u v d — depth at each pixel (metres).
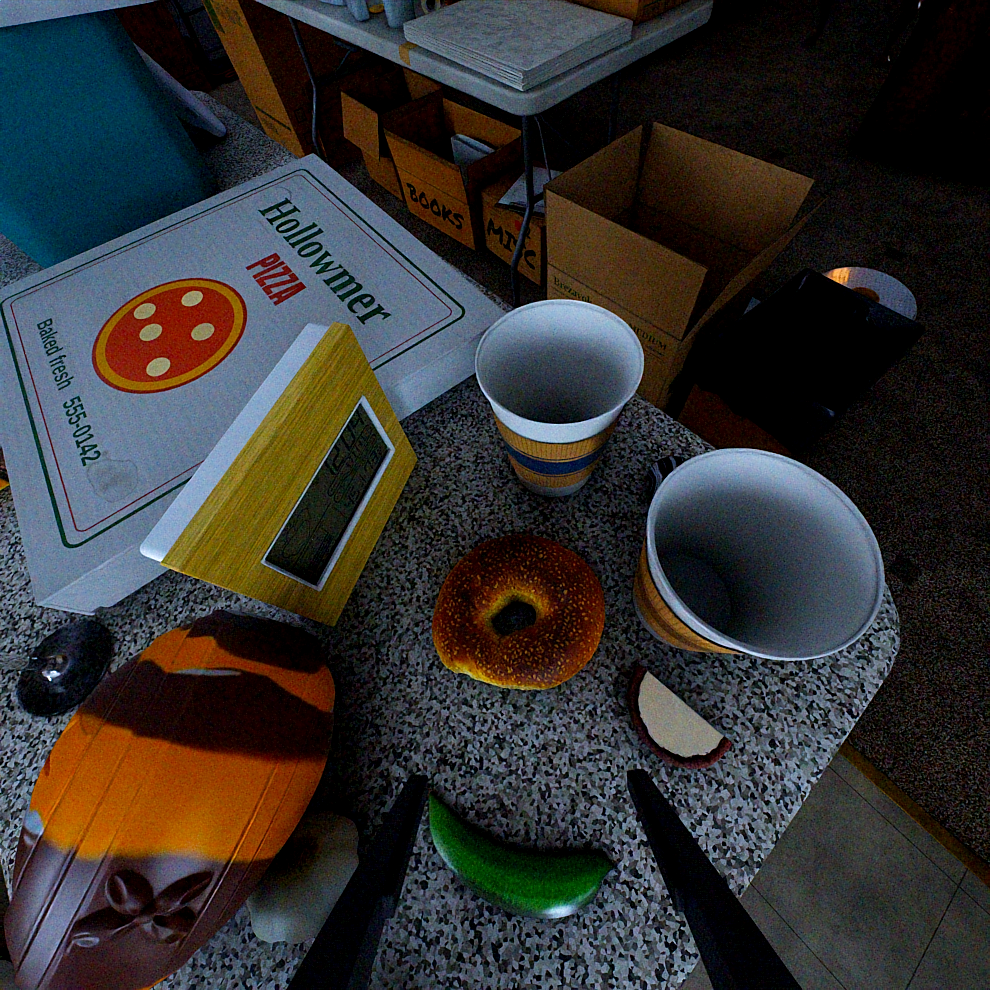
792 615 0.199
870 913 0.842
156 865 0.148
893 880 0.861
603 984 0.194
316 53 2.086
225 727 0.165
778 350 1.250
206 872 0.156
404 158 1.820
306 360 0.204
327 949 0.065
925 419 1.357
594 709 0.245
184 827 0.152
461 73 1.065
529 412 0.312
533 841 0.220
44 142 0.416
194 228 0.429
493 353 0.246
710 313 1.011
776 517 0.211
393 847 0.084
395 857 0.083
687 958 0.196
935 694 1.007
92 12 0.391
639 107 2.431
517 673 0.235
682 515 0.234
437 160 1.661
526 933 0.204
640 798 0.097
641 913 0.204
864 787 0.933
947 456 1.292
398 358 0.325
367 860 0.081
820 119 2.228
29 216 0.438
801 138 2.167
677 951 0.197
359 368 0.231
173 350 0.346
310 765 0.190
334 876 0.193
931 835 0.888
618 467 0.318
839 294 1.047
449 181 1.704
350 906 0.072
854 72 2.441
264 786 0.169
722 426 1.142
